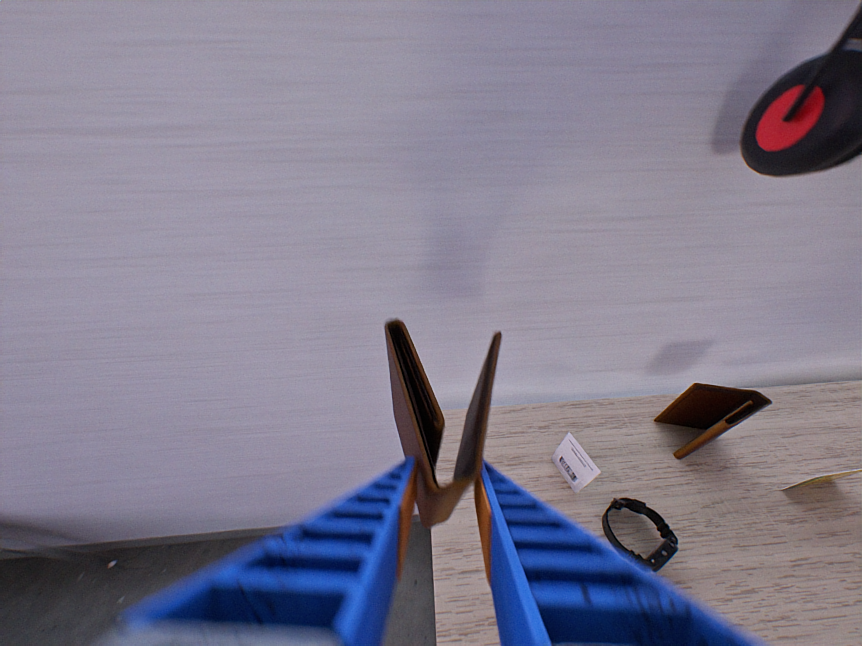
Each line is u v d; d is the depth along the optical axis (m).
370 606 0.057
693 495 0.399
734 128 0.252
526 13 0.193
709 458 0.434
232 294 0.334
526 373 0.495
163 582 1.056
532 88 0.222
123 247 0.285
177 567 1.086
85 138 0.222
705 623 0.051
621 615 0.053
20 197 0.247
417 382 0.144
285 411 0.521
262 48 0.195
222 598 0.056
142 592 1.037
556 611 0.054
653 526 0.373
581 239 0.318
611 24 0.200
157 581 1.058
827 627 0.309
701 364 0.517
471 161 0.254
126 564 1.093
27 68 0.193
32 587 1.047
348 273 0.326
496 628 0.309
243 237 0.287
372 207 0.276
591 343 0.450
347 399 0.509
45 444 0.537
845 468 0.423
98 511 0.817
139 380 0.429
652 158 0.264
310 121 0.225
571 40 0.204
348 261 0.315
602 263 0.343
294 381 0.460
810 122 0.183
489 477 0.115
